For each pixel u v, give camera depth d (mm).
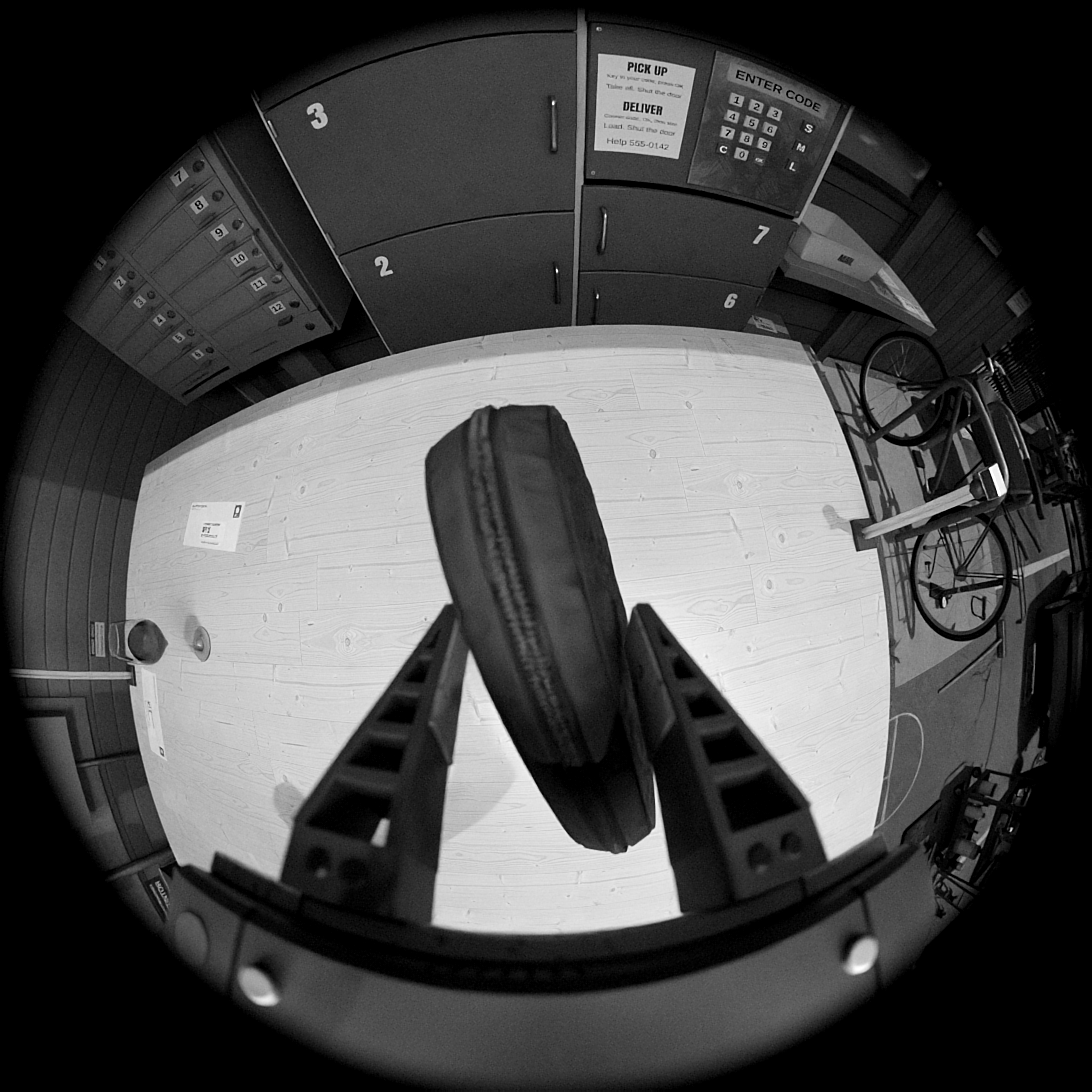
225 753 453
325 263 606
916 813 968
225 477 567
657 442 543
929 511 325
